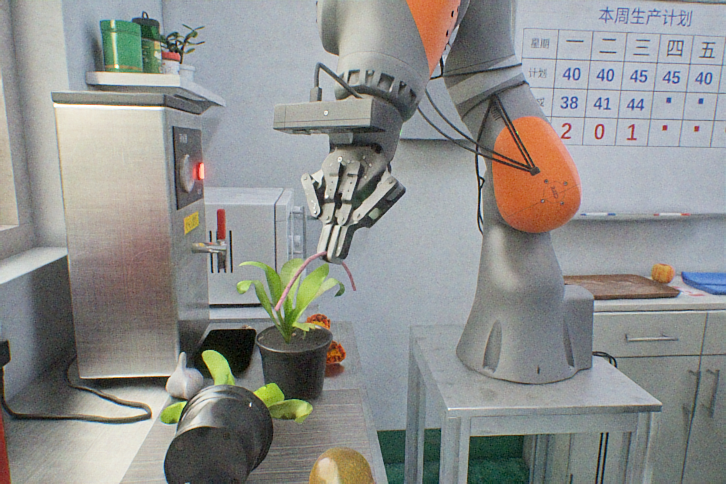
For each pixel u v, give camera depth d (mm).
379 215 519
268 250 1245
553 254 995
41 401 799
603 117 1834
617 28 1778
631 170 1884
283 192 1535
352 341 1066
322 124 482
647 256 1971
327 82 1725
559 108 1812
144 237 812
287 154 1757
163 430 723
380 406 1978
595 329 1602
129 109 773
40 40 985
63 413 765
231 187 1759
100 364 845
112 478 619
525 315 938
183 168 849
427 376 1020
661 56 1813
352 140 521
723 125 1887
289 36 1684
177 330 850
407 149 1796
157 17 1580
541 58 1771
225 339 1060
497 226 1008
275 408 667
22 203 1005
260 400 616
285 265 820
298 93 1722
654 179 1900
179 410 698
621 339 1619
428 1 527
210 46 1665
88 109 767
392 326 1919
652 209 1923
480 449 2056
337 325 1160
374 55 518
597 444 1685
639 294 1668
